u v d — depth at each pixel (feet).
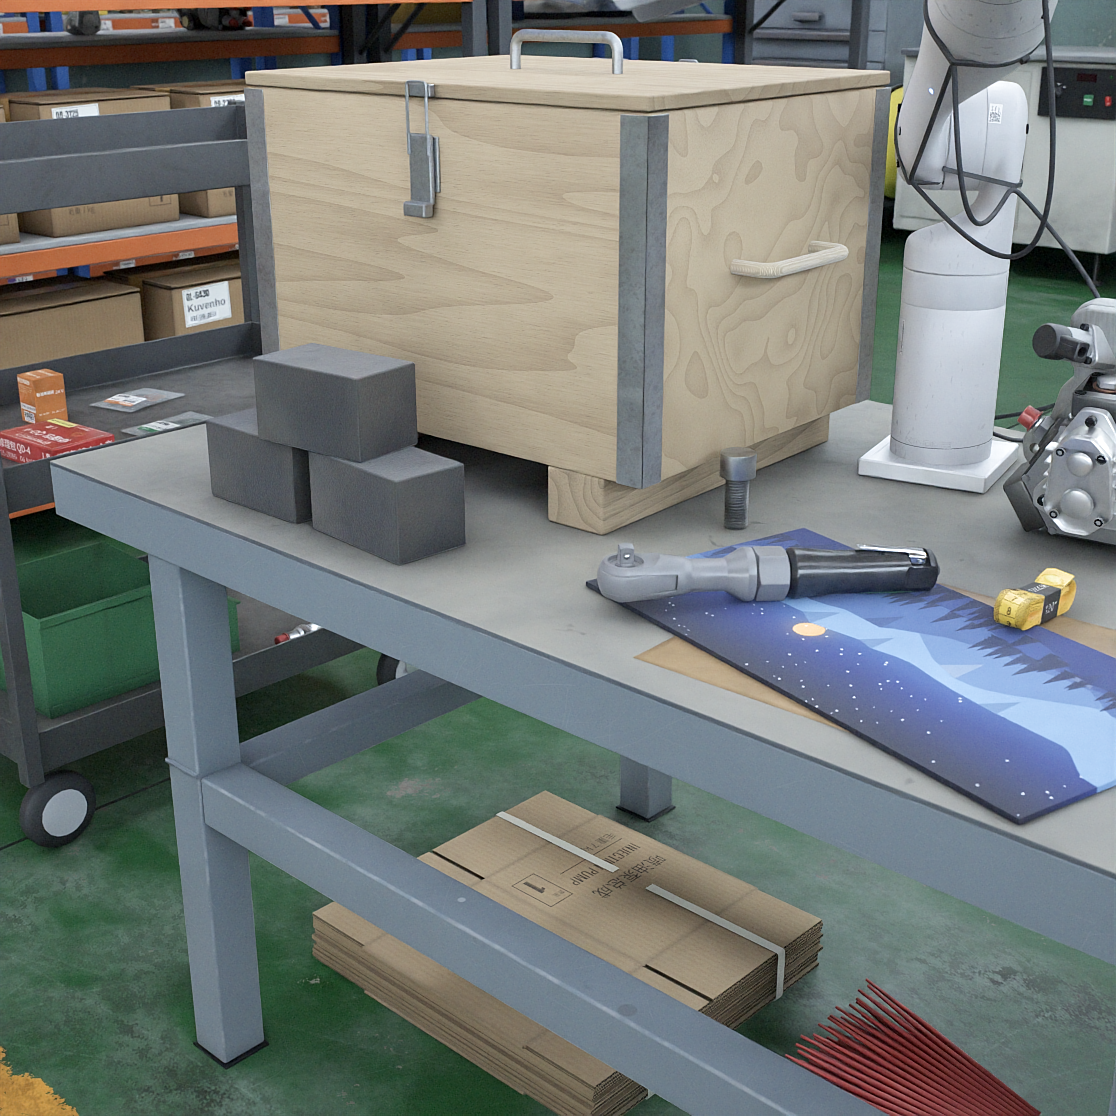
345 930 5.571
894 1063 4.997
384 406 4.107
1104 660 3.430
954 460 4.632
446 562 4.050
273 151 4.666
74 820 6.457
